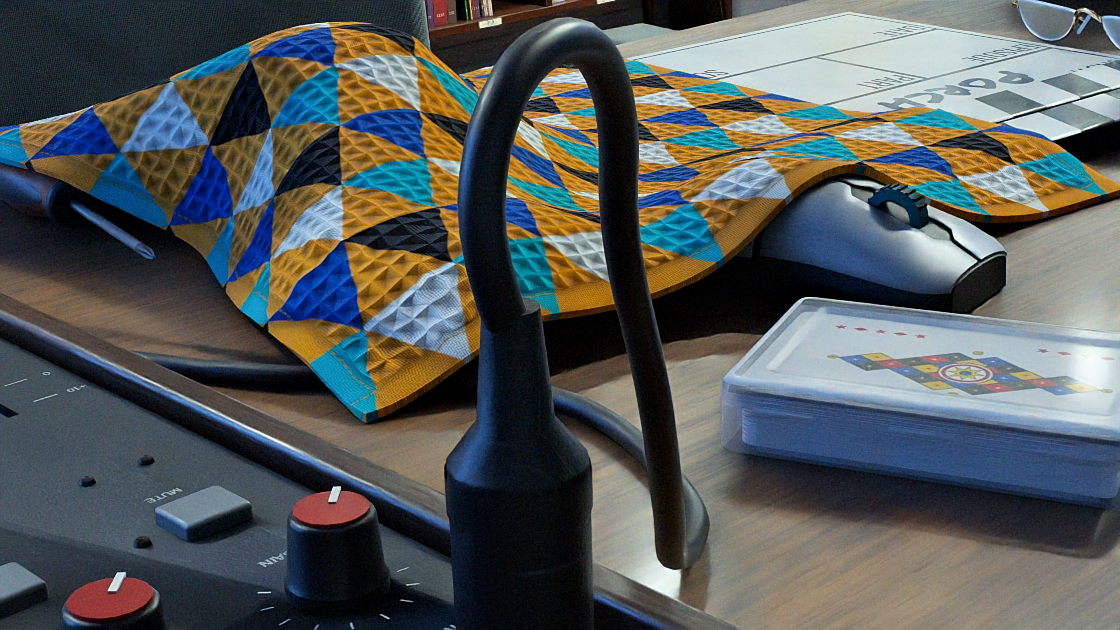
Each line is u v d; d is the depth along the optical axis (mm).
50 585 285
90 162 623
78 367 375
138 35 1164
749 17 967
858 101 764
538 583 234
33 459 331
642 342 290
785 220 539
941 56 842
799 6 991
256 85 606
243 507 304
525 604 235
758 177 552
